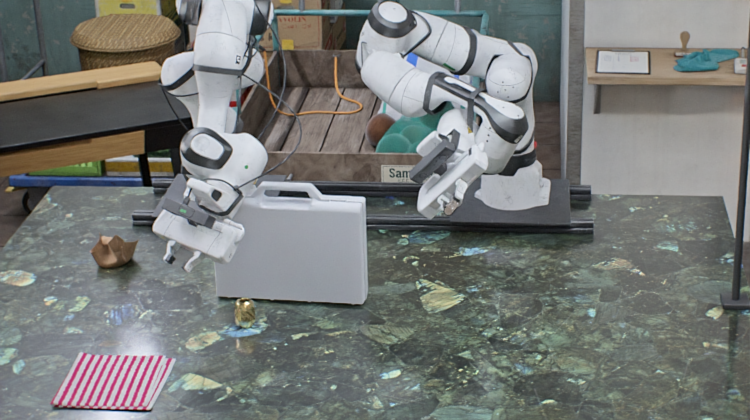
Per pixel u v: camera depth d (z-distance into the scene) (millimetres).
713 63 4583
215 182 3230
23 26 7417
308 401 2993
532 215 3750
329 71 5947
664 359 3126
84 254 3672
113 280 3531
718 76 4514
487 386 3035
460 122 3497
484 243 3687
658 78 4519
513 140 3458
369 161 4853
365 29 3635
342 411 2955
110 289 3487
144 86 5207
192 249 3227
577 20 4793
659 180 4965
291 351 3189
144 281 3523
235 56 3335
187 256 3649
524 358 3141
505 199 3782
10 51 7470
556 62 7241
